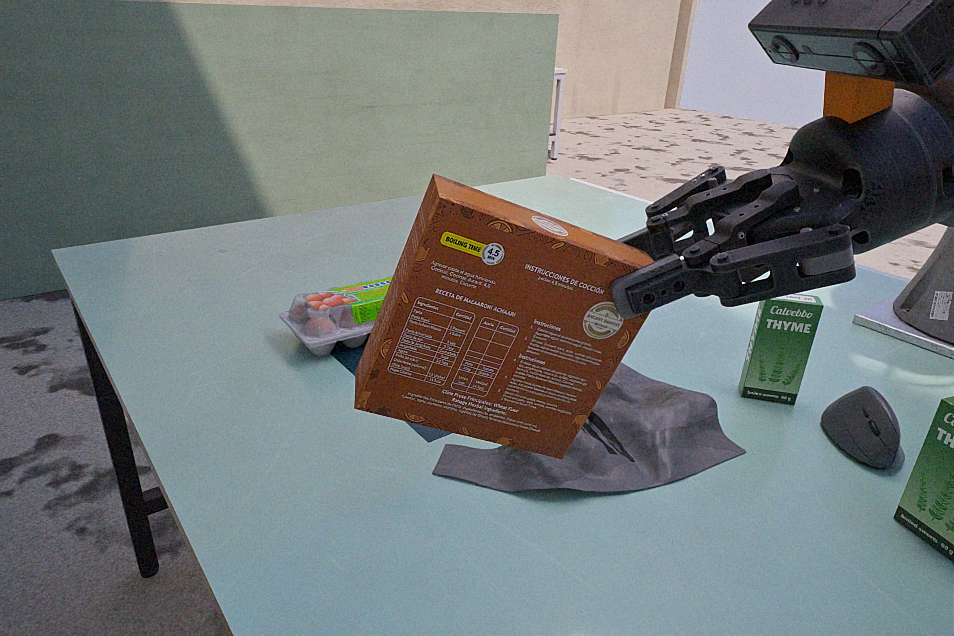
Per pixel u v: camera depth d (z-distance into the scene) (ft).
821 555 2.032
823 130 1.090
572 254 1.081
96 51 9.243
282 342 3.147
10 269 9.610
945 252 3.341
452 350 1.143
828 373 3.062
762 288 1.033
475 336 1.135
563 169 18.767
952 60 0.877
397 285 1.120
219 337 3.171
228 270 3.938
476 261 1.064
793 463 2.441
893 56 0.901
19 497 6.017
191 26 9.808
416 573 1.910
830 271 0.985
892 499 2.280
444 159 13.309
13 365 8.081
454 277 1.073
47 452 6.604
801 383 2.971
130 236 10.387
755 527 2.131
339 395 2.746
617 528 2.103
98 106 9.496
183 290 3.652
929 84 0.891
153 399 2.673
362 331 3.060
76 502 5.980
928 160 1.030
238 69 10.406
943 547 2.048
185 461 2.328
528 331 1.144
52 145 9.348
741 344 3.297
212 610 4.987
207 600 5.067
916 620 1.829
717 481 2.331
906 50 0.869
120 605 5.003
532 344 1.159
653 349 3.216
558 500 2.212
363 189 12.484
